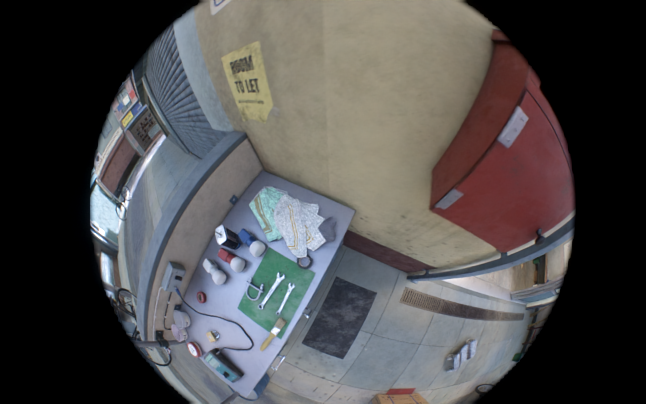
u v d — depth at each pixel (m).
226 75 0.256
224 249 0.457
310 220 0.539
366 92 0.215
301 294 0.435
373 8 0.063
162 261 0.264
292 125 0.375
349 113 0.273
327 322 0.956
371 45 0.130
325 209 0.593
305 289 0.444
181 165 1.999
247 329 0.352
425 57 0.108
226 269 0.462
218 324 0.338
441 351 0.663
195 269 0.442
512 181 0.085
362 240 0.928
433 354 0.669
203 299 0.367
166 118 1.215
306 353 0.800
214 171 0.442
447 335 0.752
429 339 0.778
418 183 0.337
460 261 0.526
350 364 0.739
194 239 0.427
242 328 0.347
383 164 0.350
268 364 0.282
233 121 0.469
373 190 0.458
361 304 1.029
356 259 1.224
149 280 0.182
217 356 0.226
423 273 0.954
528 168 0.054
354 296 1.066
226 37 0.125
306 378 0.645
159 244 0.257
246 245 0.516
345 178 0.478
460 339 0.674
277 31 0.131
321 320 0.965
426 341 0.774
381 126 0.265
